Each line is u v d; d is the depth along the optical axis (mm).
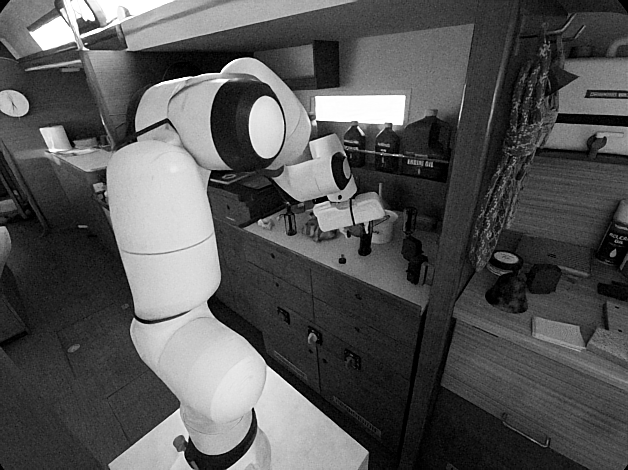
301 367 1436
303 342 1315
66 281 2527
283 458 597
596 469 656
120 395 1545
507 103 593
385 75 1357
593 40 879
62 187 3375
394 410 1060
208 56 1665
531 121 556
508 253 870
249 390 362
